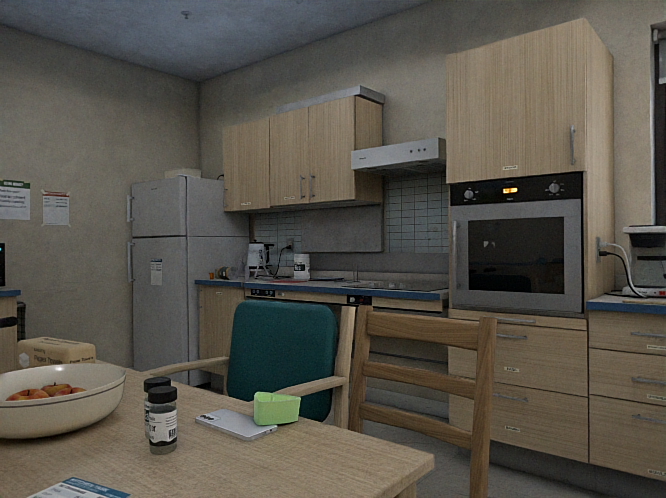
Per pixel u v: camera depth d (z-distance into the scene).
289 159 3.605
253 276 4.219
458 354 2.553
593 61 2.284
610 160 2.562
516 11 2.945
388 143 3.512
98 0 3.239
